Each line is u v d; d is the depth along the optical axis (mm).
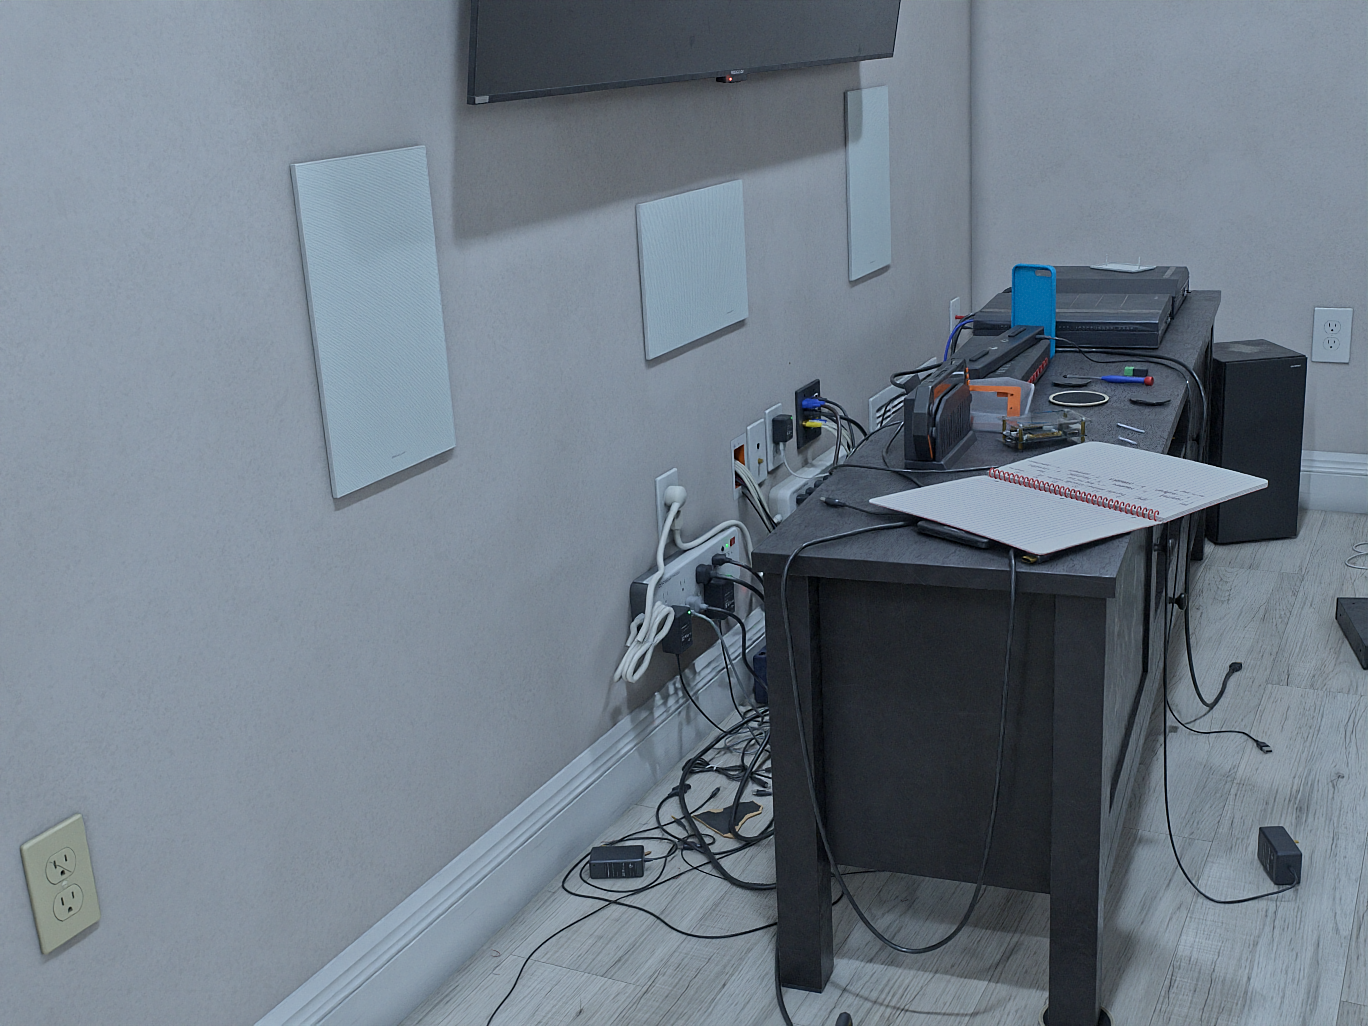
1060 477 1992
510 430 2093
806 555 1780
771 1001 1956
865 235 3212
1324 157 3501
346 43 1728
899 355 3492
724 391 2686
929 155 3561
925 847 1892
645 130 2356
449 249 1934
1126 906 2119
